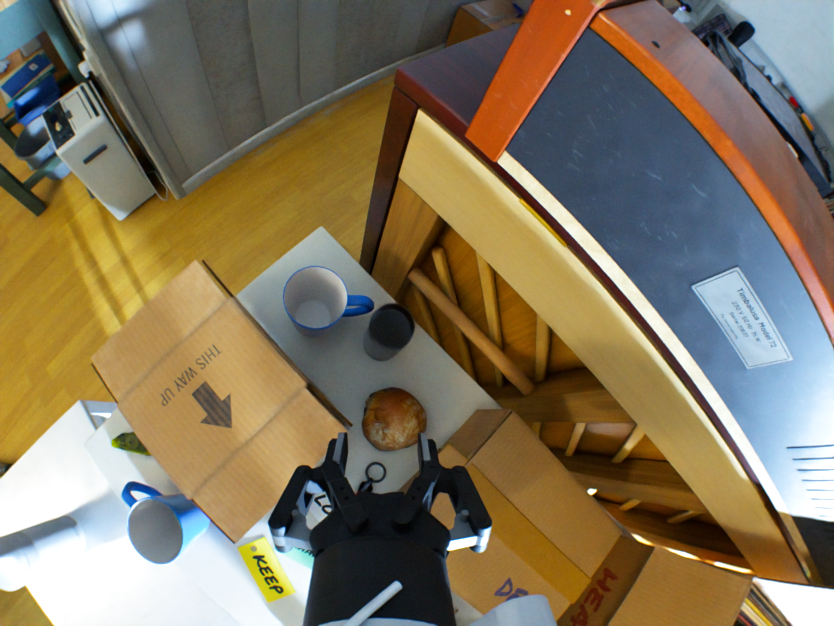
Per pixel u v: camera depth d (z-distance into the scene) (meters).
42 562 0.306
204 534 0.423
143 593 0.440
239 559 0.425
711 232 0.176
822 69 1.324
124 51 0.634
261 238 1.320
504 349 0.666
